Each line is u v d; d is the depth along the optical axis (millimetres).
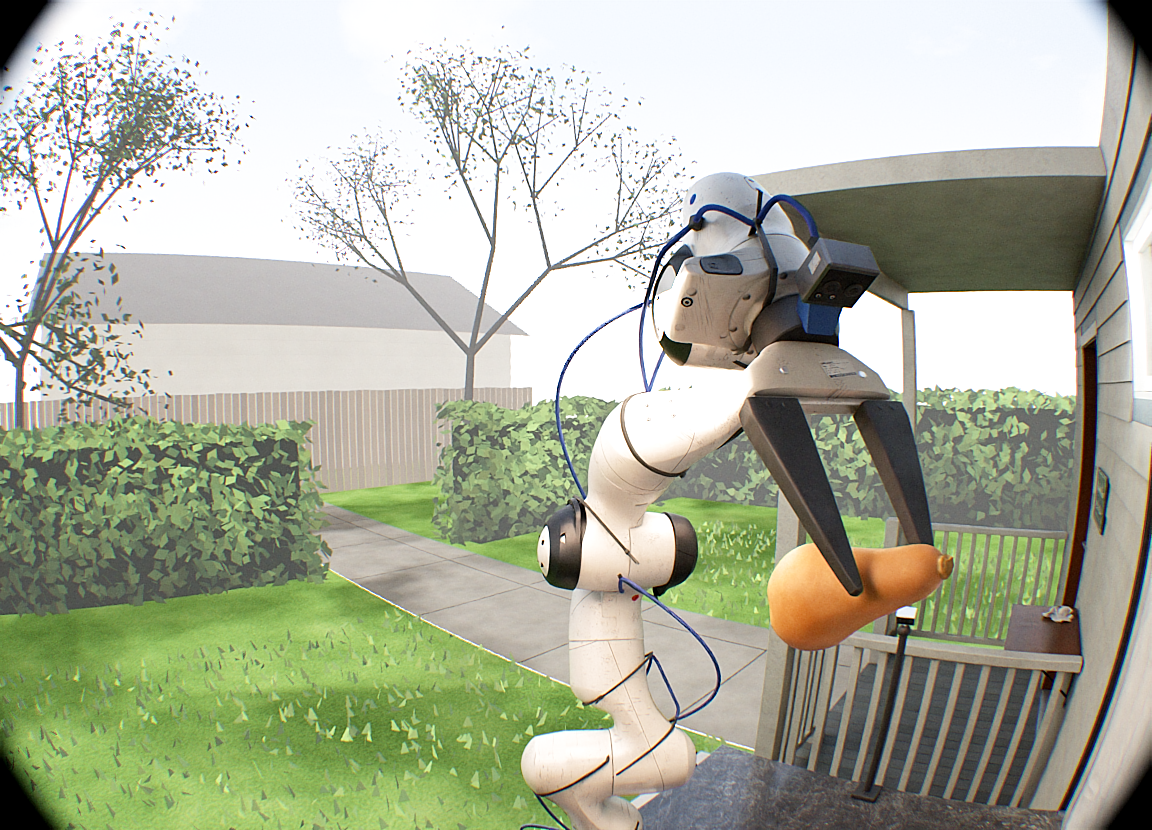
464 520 6859
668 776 761
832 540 313
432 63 7601
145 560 4242
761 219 431
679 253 529
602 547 787
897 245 2487
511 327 17360
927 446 7296
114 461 4054
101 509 3894
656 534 809
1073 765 962
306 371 12863
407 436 11513
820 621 320
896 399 7590
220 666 3309
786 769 1226
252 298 12561
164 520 4215
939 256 2597
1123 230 1079
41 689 2269
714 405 697
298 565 5420
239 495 4838
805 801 1082
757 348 429
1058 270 2459
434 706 3140
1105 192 1208
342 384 13558
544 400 8566
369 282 16386
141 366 9928
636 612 857
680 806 1127
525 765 778
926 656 1782
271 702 3000
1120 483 1250
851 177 1778
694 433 696
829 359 400
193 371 10849
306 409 9950
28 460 3391
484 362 16638
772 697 2192
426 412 11821
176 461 4515
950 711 1705
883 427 372
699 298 422
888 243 2470
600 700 800
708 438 695
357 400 10700
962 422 6937
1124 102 706
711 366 559
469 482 7093
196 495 4582
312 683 3264
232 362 11520
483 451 6935
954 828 842
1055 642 1592
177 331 10521
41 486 3356
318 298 14010
